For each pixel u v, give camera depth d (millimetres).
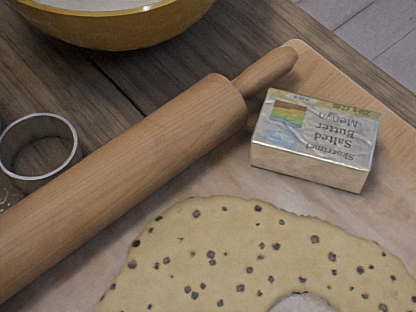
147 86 595
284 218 482
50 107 582
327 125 490
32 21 530
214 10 649
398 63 1564
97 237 484
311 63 578
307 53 585
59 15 481
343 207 494
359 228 484
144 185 466
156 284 454
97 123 571
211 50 619
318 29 631
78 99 587
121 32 504
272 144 481
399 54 1580
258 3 654
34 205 439
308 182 507
